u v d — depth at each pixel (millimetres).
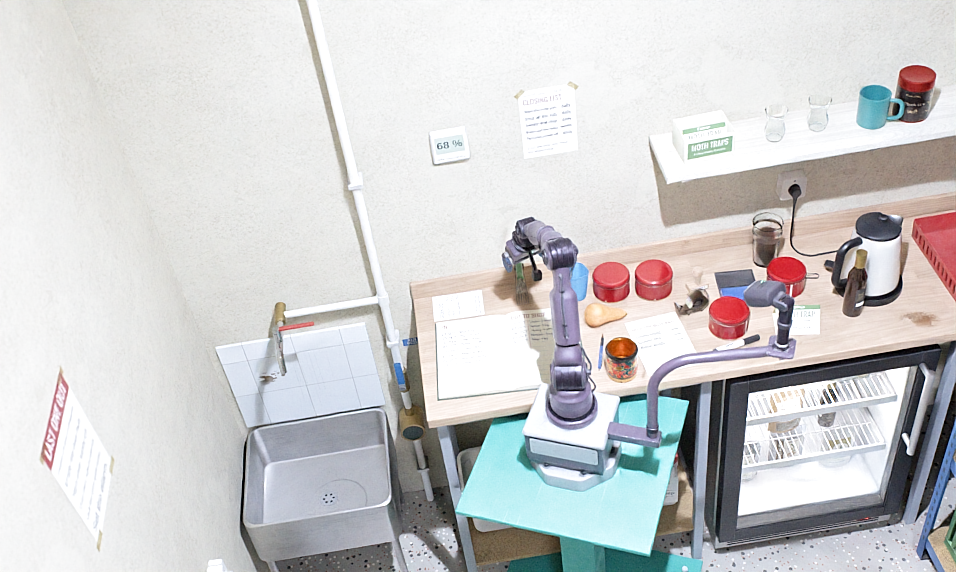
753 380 2852
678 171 2735
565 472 2670
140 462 2439
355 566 3596
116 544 2203
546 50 2659
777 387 2881
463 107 2744
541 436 2605
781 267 2967
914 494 3348
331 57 2604
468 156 2826
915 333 2820
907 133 2736
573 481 2654
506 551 3359
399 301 3174
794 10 2664
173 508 2628
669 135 2854
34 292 1997
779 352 2344
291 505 3426
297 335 3204
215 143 2731
